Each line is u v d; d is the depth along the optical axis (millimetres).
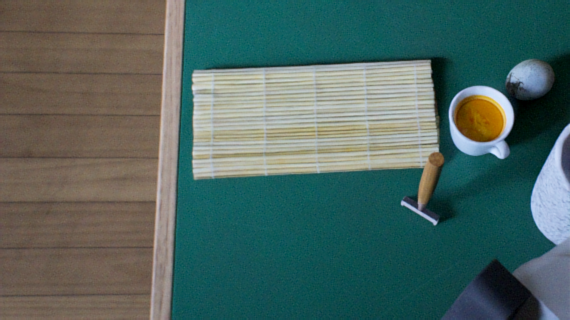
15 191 1875
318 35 1257
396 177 1201
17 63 1964
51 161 1902
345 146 1198
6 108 1930
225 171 1174
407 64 1241
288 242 1160
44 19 2002
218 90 1207
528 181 1215
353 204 1184
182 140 1191
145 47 2002
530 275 690
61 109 1940
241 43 1243
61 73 1966
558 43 1286
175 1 1255
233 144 1184
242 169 1176
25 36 1986
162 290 1127
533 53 1277
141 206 1888
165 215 1158
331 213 1177
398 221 1182
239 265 1145
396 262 1164
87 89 1959
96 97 1955
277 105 1208
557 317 681
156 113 1956
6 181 1880
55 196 1879
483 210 1197
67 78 1963
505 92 1254
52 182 1888
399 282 1156
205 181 1176
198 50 1234
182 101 1208
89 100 1952
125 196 1892
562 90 1263
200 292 1130
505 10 1295
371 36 1263
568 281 693
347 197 1186
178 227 1154
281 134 1197
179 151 1188
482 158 1220
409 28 1273
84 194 1885
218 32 1245
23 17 1999
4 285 1813
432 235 1180
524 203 1205
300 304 1136
